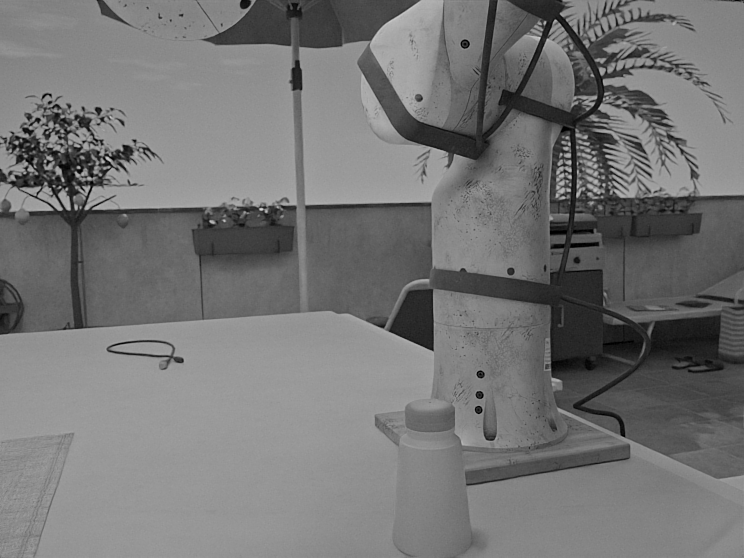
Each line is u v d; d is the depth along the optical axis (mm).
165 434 825
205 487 661
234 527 574
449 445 518
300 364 1187
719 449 2897
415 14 626
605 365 4470
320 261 4380
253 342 1403
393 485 653
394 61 655
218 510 608
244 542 548
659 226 4950
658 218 4936
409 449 519
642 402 3614
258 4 3640
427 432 516
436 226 730
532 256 699
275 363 1200
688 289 5304
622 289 5114
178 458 742
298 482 667
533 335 707
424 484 513
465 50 615
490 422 705
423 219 4577
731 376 4103
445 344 727
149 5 382
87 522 591
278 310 4321
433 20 612
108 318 4012
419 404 529
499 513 587
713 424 3225
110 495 648
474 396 706
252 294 4262
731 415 3354
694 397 3681
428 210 4583
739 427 3172
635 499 608
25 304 3870
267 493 643
